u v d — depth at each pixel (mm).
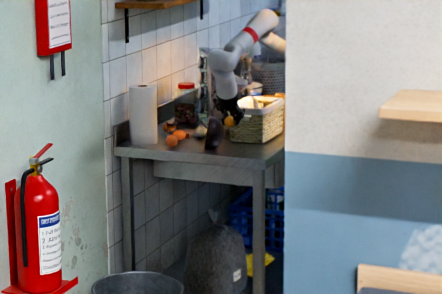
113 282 3979
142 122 4049
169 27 4493
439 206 2261
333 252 2406
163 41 4449
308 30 2325
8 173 3440
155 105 4061
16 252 3444
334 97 2327
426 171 2259
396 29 2227
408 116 2035
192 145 4037
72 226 3863
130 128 4094
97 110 3970
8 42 3380
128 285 4002
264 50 5574
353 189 2350
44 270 3388
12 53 3406
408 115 2034
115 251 4189
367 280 2355
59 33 3574
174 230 4715
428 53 2204
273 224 5123
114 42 4040
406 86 2242
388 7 2226
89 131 3925
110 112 4055
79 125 3851
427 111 2015
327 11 2294
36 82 3555
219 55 3641
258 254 3888
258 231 3868
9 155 3437
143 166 4365
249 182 4022
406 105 2070
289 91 2377
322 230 2408
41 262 3380
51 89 3649
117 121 4116
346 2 2269
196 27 4762
